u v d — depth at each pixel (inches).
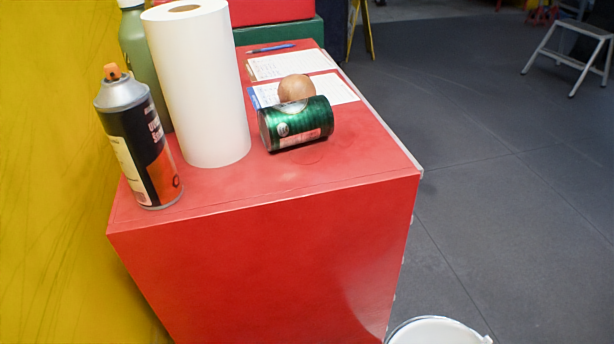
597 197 64.19
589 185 67.05
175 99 18.44
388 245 23.71
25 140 14.53
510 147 78.39
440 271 53.39
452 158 75.90
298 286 24.09
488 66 115.89
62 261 15.89
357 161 21.16
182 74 17.35
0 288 11.19
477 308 48.10
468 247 56.74
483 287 50.70
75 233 17.71
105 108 14.46
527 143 79.43
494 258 54.69
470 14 169.56
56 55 18.47
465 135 82.85
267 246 20.72
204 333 25.01
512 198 65.28
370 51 123.45
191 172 20.93
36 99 15.89
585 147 77.47
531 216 61.36
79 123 20.41
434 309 48.45
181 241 18.75
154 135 16.31
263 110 20.81
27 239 13.49
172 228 18.03
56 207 16.30
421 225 61.01
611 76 109.00
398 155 21.48
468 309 48.08
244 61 34.94
